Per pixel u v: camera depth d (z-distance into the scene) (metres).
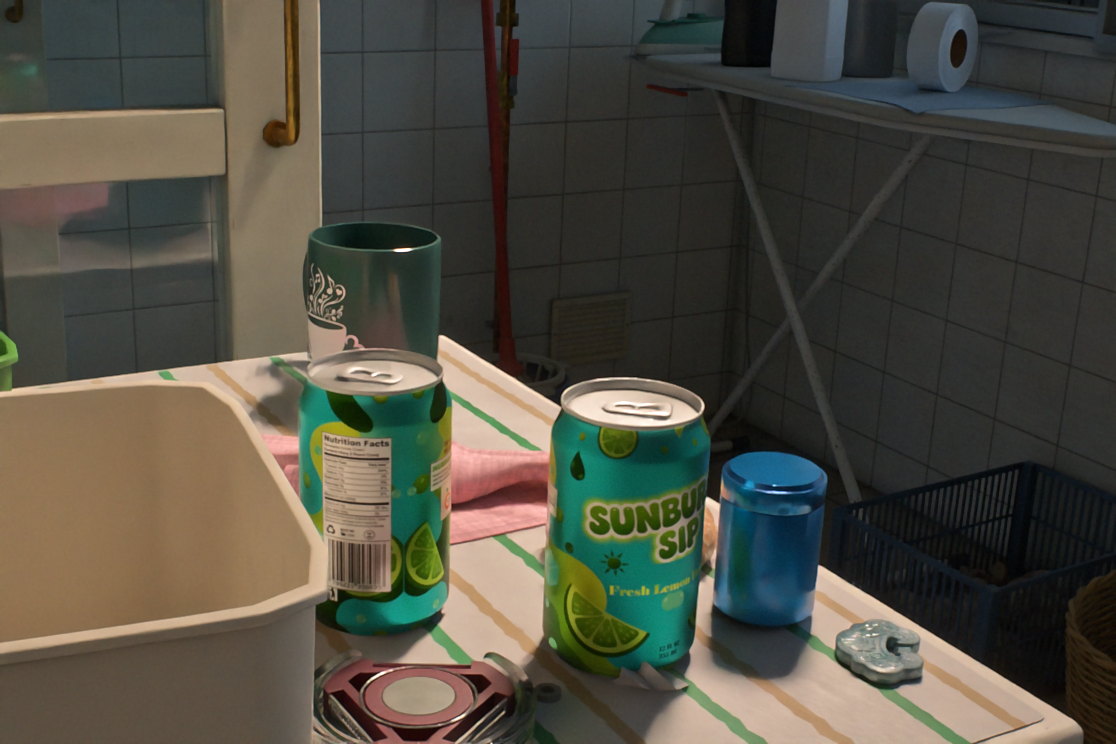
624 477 0.591
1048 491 2.672
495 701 0.590
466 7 2.855
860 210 3.007
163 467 0.579
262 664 0.409
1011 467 2.626
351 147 2.820
